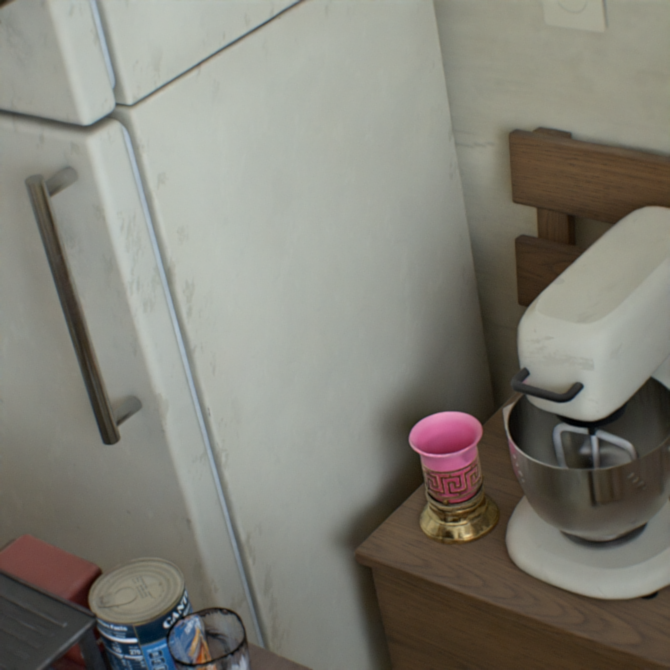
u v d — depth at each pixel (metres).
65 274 1.799
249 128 1.928
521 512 2.057
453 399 2.395
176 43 1.804
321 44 1.995
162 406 1.922
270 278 2.017
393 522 2.138
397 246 2.207
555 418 2.040
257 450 2.070
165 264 1.882
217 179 1.905
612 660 1.943
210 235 1.916
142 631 1.463
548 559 1.975
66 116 1.742
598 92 2.105
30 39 1.711
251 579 2.124
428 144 2.212
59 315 1.954
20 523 2.305
